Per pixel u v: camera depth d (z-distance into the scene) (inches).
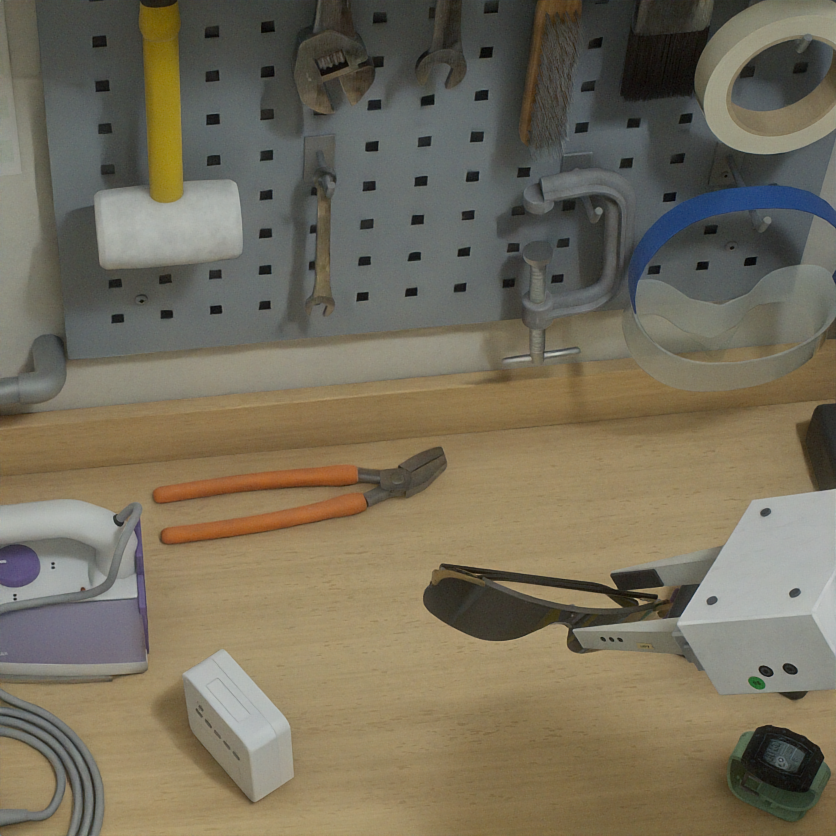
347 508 68.45
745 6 57.95
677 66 57.23
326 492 69.56
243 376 68.74
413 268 64.58
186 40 57.08
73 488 70.02
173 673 65.33
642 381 69.68
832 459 67.22
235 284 64.41
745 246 65.18
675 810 61.77
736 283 66.42
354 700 64.50
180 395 69.17
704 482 69.31
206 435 69.75
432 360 68.99
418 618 66.31
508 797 62.22
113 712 64.51
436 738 63.56
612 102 60.18
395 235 63.43
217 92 58.56
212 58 57.63
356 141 60.42
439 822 61.78
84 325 65.17
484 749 63.27
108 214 58.42
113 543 62.66
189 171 60.71
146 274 63.73
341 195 61.98
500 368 69.60
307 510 68.36
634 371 69.28
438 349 68.60
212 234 58.59
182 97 58.58
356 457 70.45
